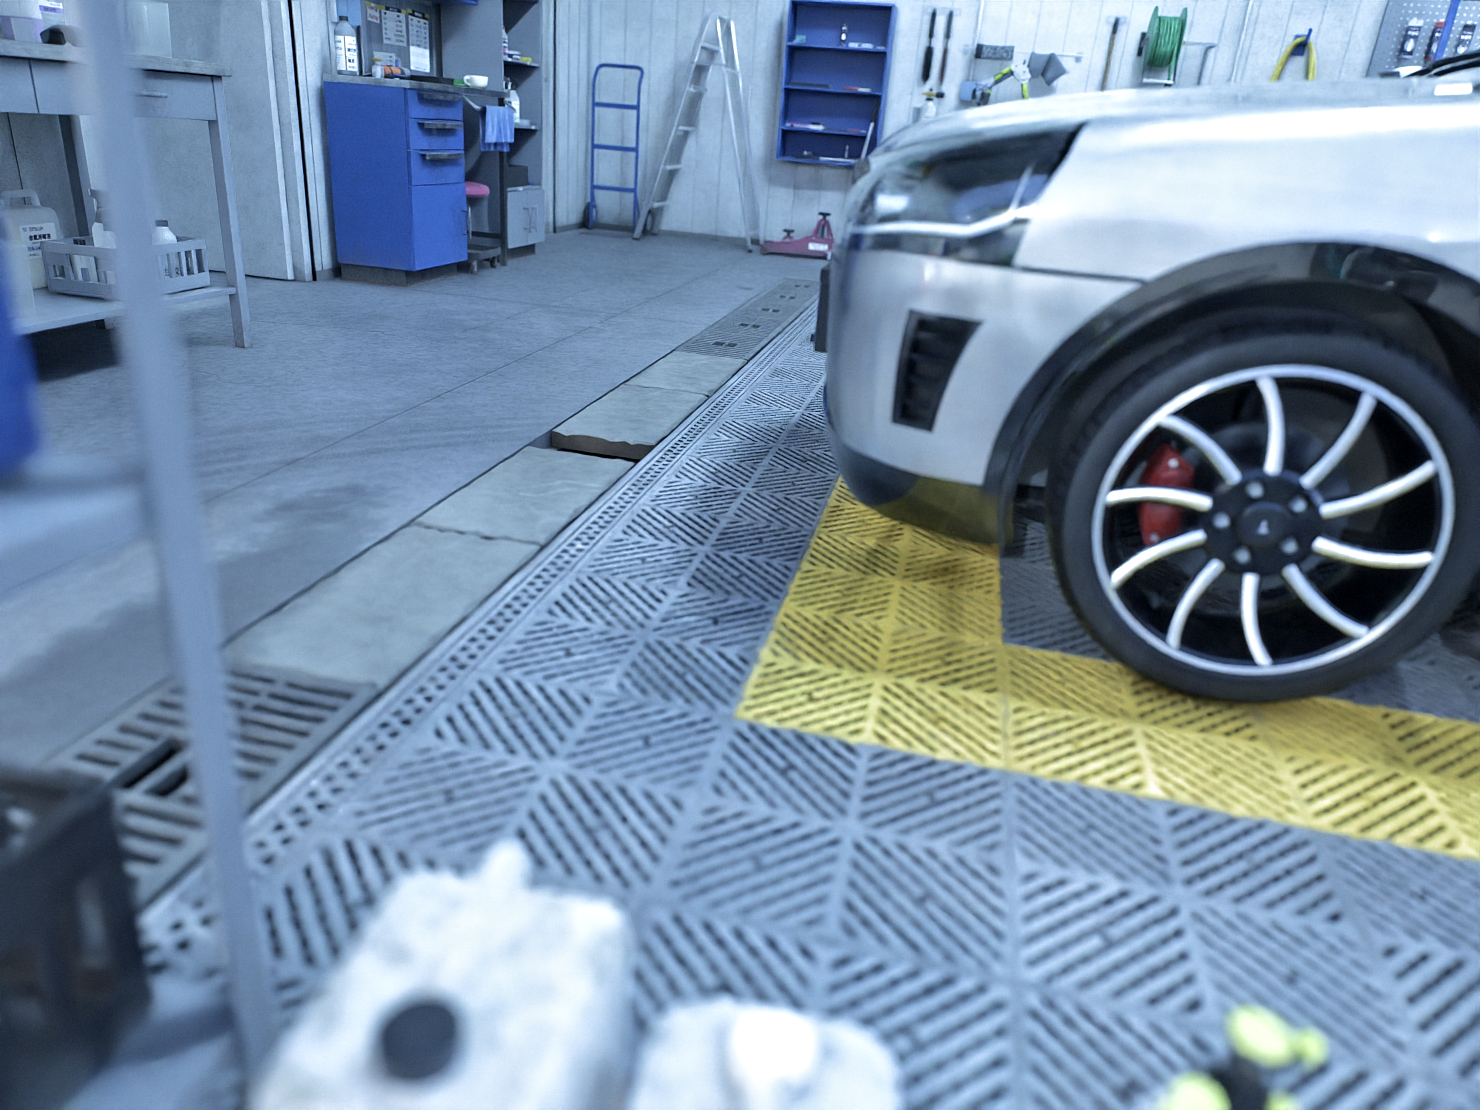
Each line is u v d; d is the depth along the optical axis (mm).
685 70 7186
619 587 1862
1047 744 1480
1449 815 1391
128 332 569
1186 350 1440
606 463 2523
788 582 1942
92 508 572
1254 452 1546
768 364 3733
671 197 7538
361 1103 593
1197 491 1524
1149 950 1151
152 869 1107
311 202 4512
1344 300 1673
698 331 4223
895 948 1085
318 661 1538
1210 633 1625
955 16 6686
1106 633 1604
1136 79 6590
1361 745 1546
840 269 1767
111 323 3449
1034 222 1428
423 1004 629
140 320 575
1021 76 6495
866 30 6827
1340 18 6228
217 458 2336
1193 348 1429
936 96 6620
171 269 3039
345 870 1128
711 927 1102
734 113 7219
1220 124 1369
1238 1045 649
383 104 4362
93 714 1365
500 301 4517
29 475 611
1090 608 1594
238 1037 789
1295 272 1362
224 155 3108
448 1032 612
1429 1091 965
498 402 2966
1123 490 1529
